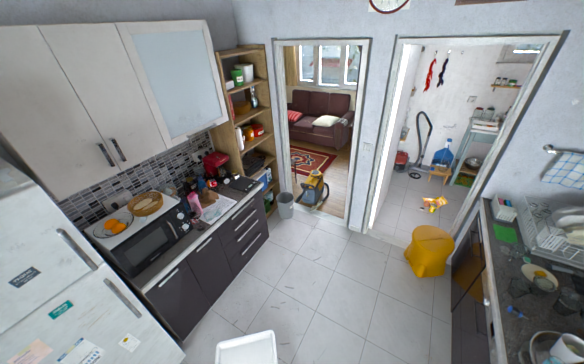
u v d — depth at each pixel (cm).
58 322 96.7
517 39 130.3
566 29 119.8
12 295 82.2
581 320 108.4
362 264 238.3
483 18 132.8
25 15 108.6
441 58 305.9
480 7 131.2
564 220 139.6
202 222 175.6
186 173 209.7
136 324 129.9
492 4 128.3
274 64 218.6
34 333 90.5
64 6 118.7
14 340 85.8
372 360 171.2
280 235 276.3
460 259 199.5
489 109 300.2
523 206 160.0
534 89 141.9
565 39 122.1
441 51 302.2
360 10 160.6
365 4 157.4
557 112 137.3
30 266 84.5
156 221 140.9
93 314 108.2
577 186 144.5
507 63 273.3
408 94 230.8
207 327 195.7
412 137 377.1
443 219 284.6
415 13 146.7
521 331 105.9
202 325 197.2
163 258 149.8
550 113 139.1
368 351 176.0
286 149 269.3
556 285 121.0
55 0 115.5
